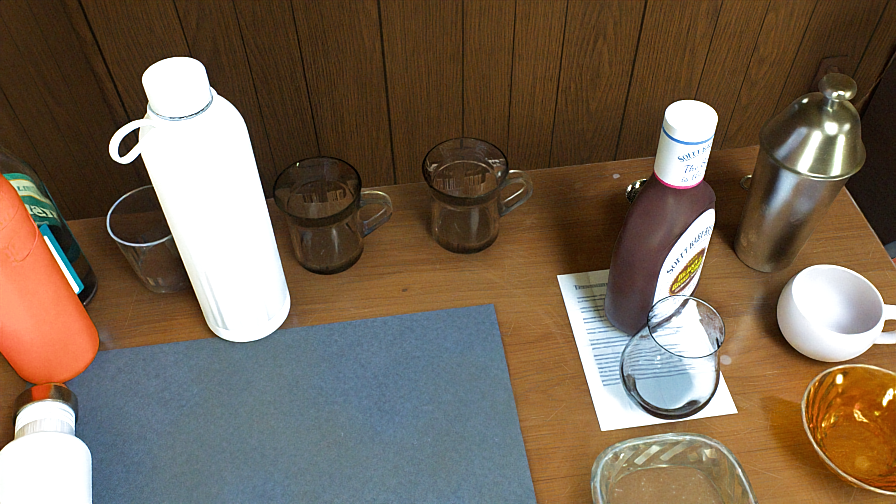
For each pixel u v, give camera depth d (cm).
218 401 73.2
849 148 68.6
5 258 61.9
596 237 85.5
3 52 133.6
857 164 70.3
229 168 62.0
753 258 81.2
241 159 62.9
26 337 67.8
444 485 67.7
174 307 80.5
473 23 179.9
